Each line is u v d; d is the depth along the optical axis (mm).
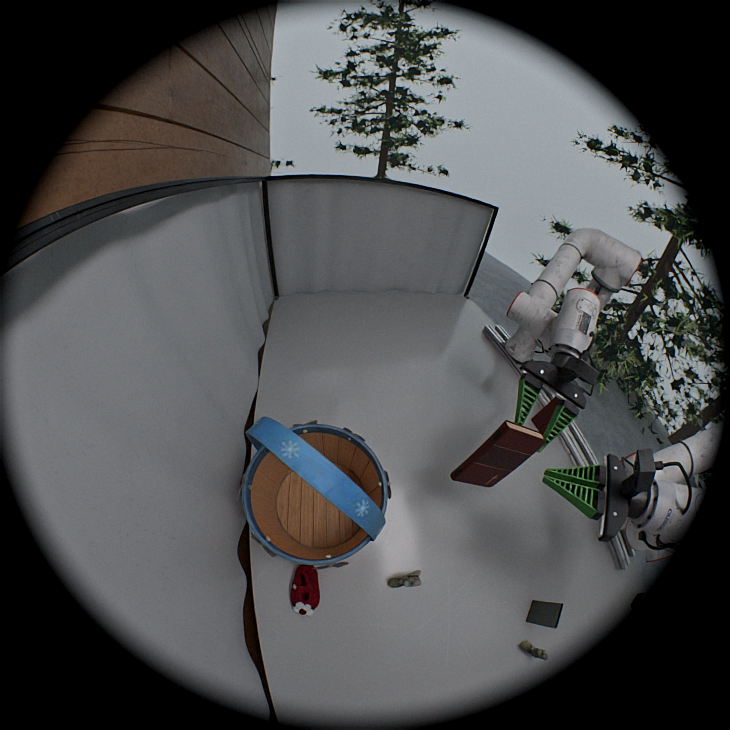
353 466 492
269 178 661
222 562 272
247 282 632
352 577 343
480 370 826
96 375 123
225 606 203
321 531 409
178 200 229
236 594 248
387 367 795
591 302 261
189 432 287
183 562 179
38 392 56
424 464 549
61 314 80
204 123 267
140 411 185
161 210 200
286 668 170
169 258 245
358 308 1059
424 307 1130
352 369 774
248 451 668
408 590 323
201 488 270
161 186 150
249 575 399
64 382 83
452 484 509
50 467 56
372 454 380
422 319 1043
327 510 445
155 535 153
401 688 145
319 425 413
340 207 838
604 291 405
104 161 91
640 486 112
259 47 311
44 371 63
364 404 675
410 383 750
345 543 371
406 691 138
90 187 90
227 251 476
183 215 252
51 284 65
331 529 415
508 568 334
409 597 311
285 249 928
